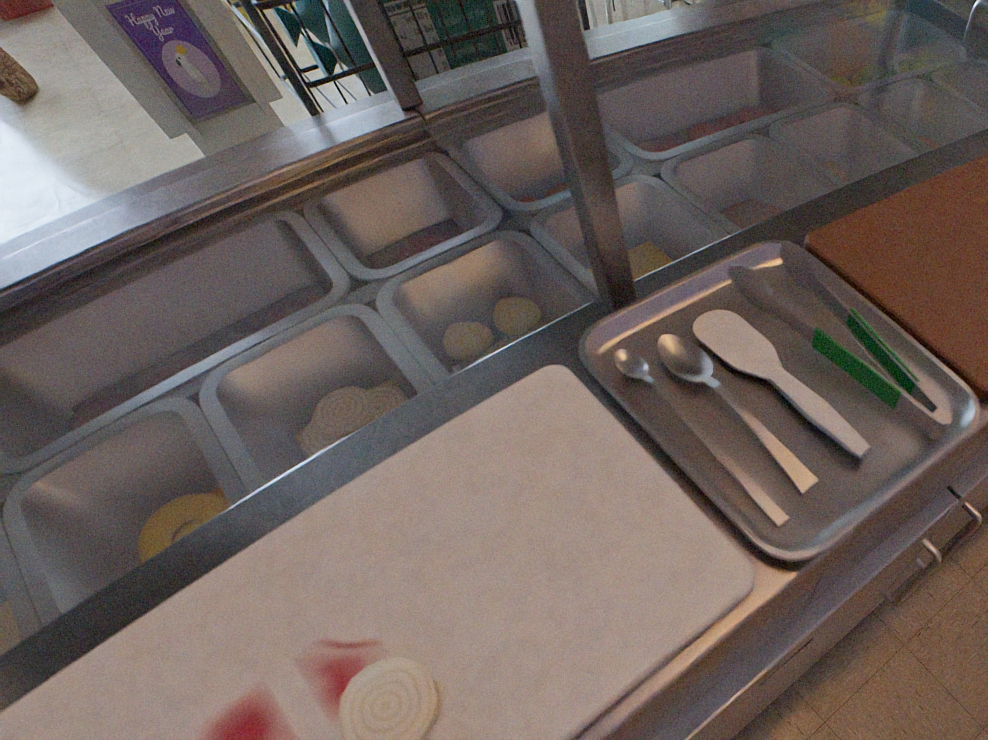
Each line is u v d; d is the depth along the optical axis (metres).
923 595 1.236
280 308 0.402
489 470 0.291
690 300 0.366
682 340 0.341
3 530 0.275
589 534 0.285
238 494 0.304
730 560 0.290
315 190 0.401
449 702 0.247
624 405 0.314
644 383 0.337
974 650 1.205
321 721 0.235
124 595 0.251
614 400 0.331
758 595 0.298
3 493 0.285
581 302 0.389
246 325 0.410
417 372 0.350
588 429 0.308
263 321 0.414
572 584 0.275
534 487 0.291
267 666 0.240
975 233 0.423
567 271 0.399
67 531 0.304
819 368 0.360
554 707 0.253
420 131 0.420
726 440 0.329
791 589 0.317
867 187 0.445
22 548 0.274
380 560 0.265
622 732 0.281
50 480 0.294
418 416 0.310
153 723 0.223
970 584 1.262
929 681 1.167
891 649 1.181
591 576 0.277
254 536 0.272
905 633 1.198
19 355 0.327
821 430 0.341
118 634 0.234
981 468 0.589
